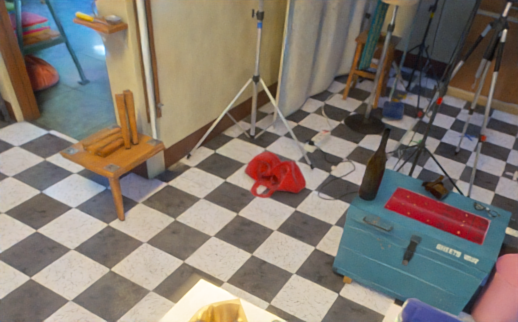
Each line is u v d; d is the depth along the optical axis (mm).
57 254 2043
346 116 3348
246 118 3167
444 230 1720
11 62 2578
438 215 1778
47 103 3038
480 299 1936
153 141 2198
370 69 4084
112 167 2008
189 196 2453
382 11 2830
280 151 2891
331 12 3073
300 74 3039
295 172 2570
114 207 2322
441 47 3957
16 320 1766
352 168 2829
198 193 2481
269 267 2119
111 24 1884
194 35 2320
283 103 3080
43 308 1820
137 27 1954
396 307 726
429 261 1770
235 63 2765
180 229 2251
